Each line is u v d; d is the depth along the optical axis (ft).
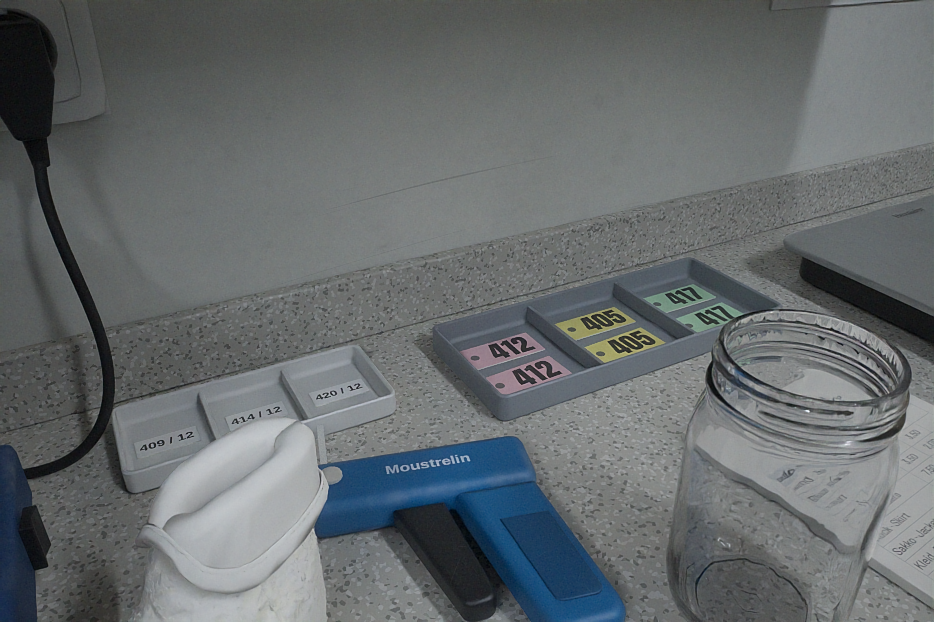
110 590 1.151
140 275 1.548
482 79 1.728
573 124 1.900
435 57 1.652
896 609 1.098
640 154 2.046
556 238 1.966
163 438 1.456
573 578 1.067
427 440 1.469
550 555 1.105
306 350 1.752
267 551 0.866
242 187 1.572
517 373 1.641
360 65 1.581
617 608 1.030
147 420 1.513
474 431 1.492
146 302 1.577
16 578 1.004
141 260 1.536
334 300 1.732
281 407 1.543
